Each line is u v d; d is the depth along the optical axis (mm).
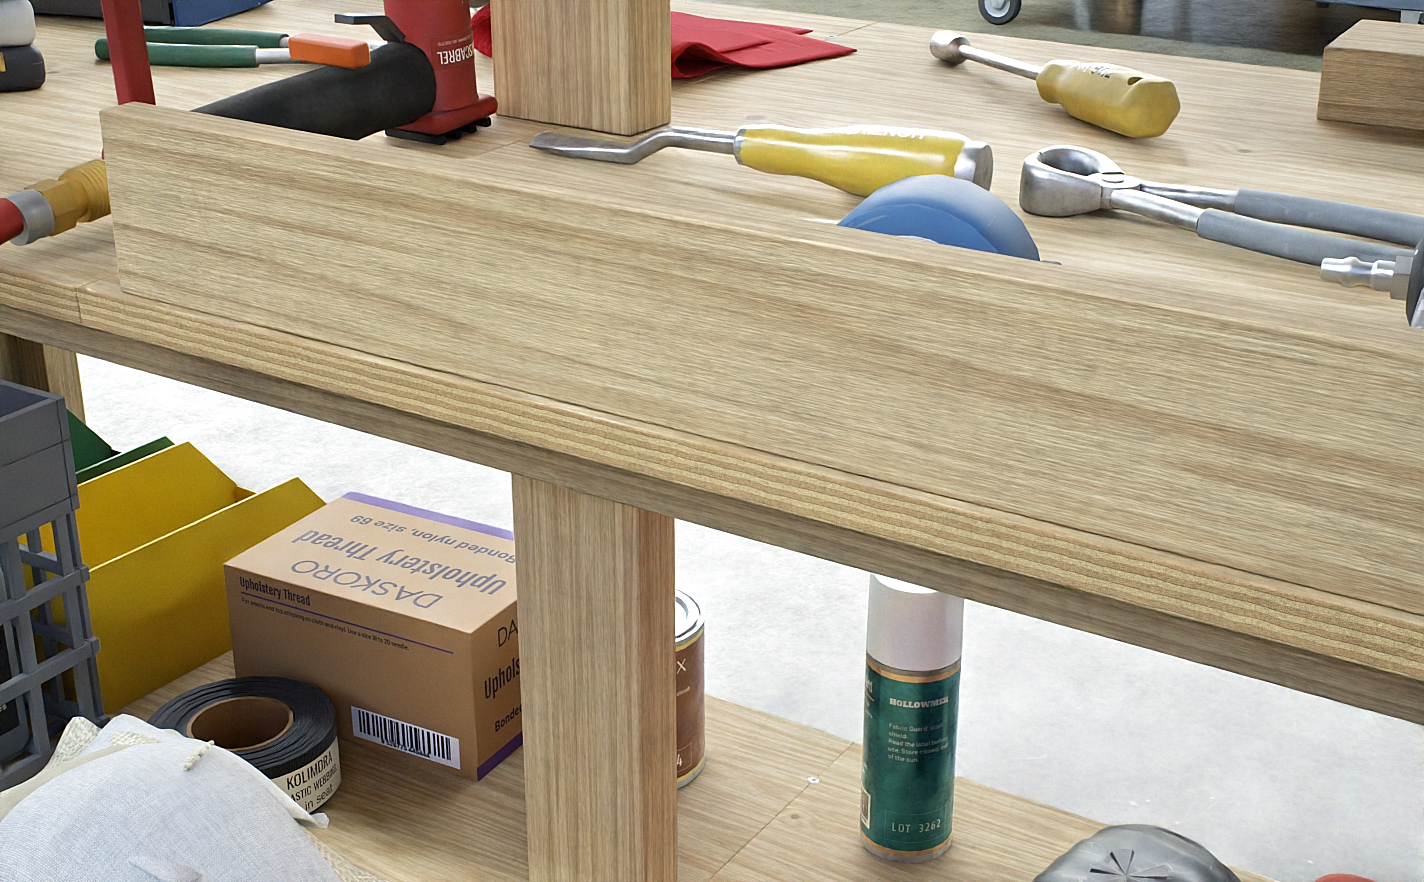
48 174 879
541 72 965
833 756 1434
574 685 1097
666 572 1068
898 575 618
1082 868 1189
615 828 1118
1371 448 476
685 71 1086
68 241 781
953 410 538
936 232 578
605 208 581
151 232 698
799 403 566
